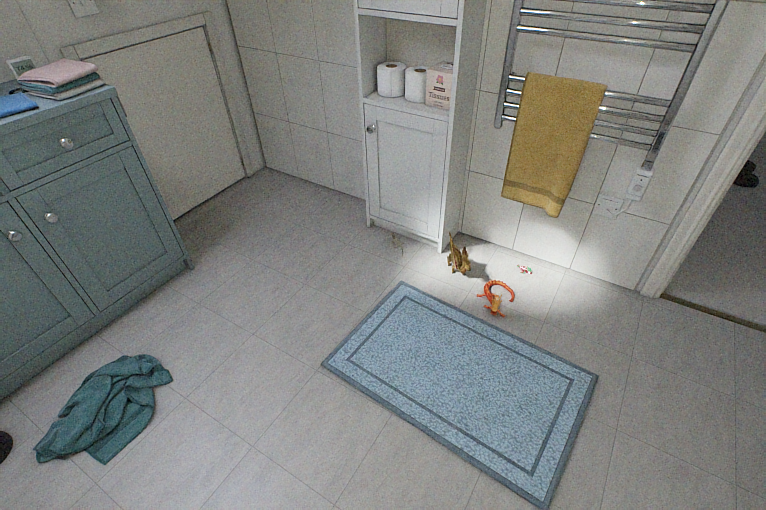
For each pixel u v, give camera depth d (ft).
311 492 3.706
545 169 4.779
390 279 5.707
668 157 4.343
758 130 3.818
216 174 7.197
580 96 4.138
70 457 3.976
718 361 4.641
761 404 4.251
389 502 3.635
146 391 4.417
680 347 4.789
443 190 5.376
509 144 5.184
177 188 6.637
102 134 4.336
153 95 5.810
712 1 3.487
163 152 6.226
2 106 3.809
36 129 3.819
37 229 4.097
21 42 4.404
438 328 5.026
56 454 3.926
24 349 4.378
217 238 6.452
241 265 5.976
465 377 4.520
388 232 6.487
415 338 4.923
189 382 4.562
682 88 3.725
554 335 4.949
